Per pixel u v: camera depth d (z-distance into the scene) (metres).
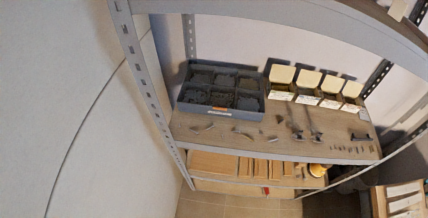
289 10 0.168
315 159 0.498
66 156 0.225
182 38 0.608
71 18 0.187
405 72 0.483
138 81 0.305
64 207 0.203
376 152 0.490
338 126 0.559
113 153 0.375
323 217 1.137
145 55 0.477
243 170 0.877
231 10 0.181
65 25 0.180
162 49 0.660
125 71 0.389
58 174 0.203
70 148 0.235
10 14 0.080
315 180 0.850
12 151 0.113
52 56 0.172
